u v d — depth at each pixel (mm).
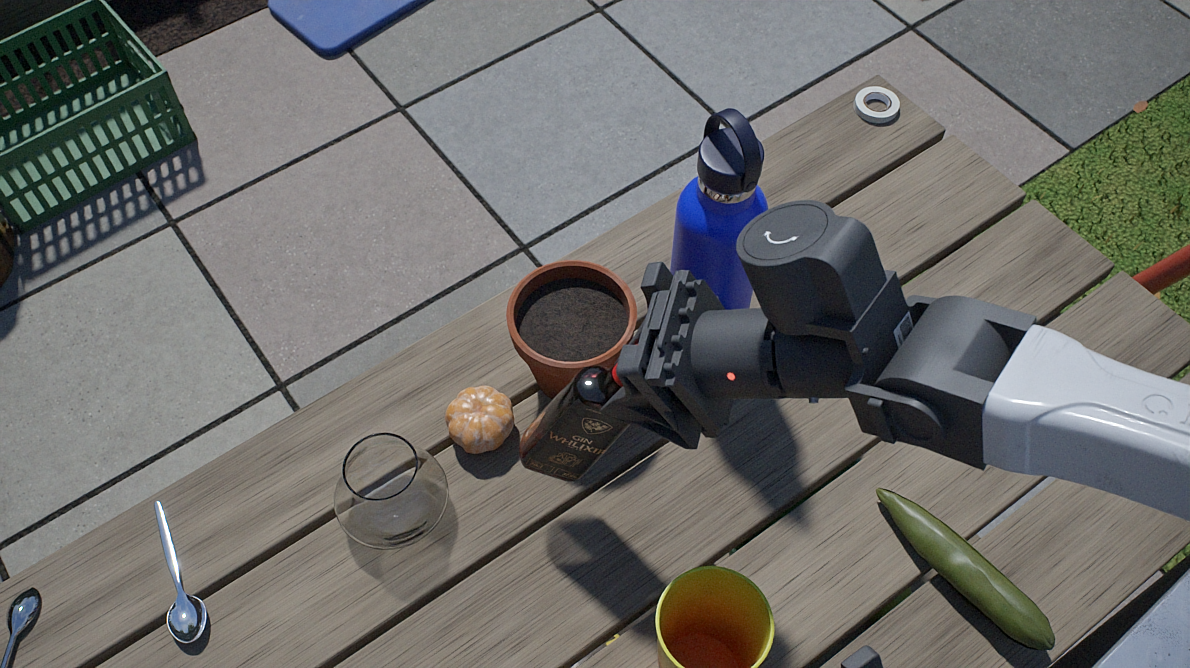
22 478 1882
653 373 649
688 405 679
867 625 1450
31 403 1963
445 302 2076
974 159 1127
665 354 653
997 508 915
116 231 2179
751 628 787
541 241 2158
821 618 865
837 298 578
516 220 2184
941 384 555
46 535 1825
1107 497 920
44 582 887
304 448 951
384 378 989
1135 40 2450
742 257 594
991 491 923
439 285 2098
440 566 891
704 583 776
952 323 581
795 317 598
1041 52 2432
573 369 879
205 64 2435
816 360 623
